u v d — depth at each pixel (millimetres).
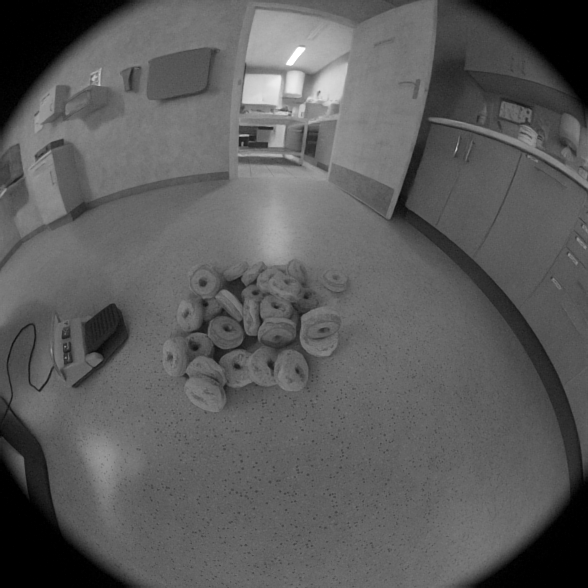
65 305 397
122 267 598
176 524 127
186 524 135
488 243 694
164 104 871
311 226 984
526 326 525
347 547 136
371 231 1058
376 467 276
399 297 665
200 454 261
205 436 291
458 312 652
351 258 806
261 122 2948
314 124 2558
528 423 260
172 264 645
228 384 372
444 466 253
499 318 666
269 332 418
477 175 638
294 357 386
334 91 2493
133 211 1034
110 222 907
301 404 375
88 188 1037
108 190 1196
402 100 731
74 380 239
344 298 625
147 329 437
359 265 776
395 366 462
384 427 344
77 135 545
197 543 106
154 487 174
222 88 961
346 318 565
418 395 401
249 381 380
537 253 417
